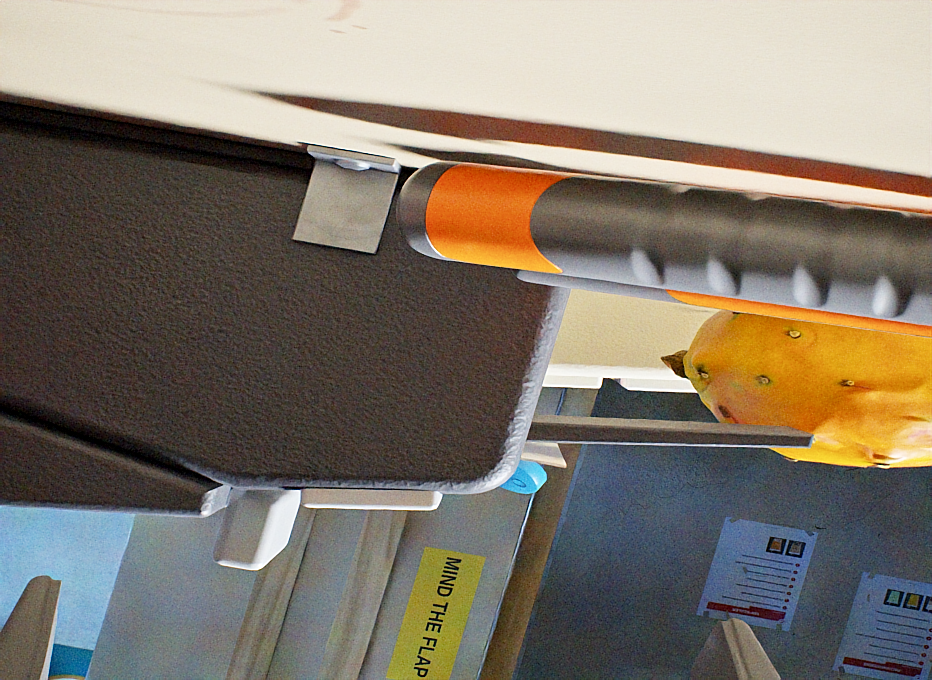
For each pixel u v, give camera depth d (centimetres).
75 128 32.3
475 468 31.7
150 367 31.9
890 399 42.6
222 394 31.8
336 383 31.8
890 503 382.6
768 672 17.7
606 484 384.2
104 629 194.3
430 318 31.7
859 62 14.5
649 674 383.6
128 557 194.3
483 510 193.4
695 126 20.0
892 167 20.5
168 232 31.9
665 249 22.4
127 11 18.7
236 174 31.9
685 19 14.0
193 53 21.1
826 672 382.6
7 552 387.2
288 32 18.2
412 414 31.7
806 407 43.3
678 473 383.9
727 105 18.0
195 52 21.0
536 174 23.7
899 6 12.2
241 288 31.8
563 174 23.6
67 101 30.2
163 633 194.1
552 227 23.0
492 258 24.1
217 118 28.6
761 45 14.5
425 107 22.5
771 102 17.3
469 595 193.3
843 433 43.4
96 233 31.9
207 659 194.0
